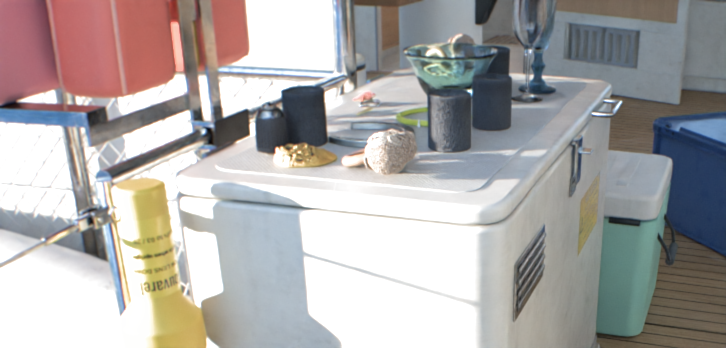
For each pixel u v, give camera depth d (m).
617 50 4.749
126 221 0.975
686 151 2.625
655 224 1.923
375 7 4.952
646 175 2.023
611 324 2.043
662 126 2.673
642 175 2.022
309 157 1.091
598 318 2.044
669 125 2.665
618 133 3.884
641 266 1.959
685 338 2.077
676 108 4.423
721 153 2.490
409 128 1.249
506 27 6.749
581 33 4.611
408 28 3.398
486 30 6.796
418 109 1.382
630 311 2.016
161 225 0.994
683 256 2.555
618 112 4.279
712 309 2.230
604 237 1.940
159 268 1.010
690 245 2.640
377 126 1.272
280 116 1.120
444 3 3.313
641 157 2.165
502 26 6.752
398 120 1.318
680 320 2.165
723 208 2.534
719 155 2.484
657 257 2.176
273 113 1.112
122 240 0.993
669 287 2.347
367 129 1.275
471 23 3.408
